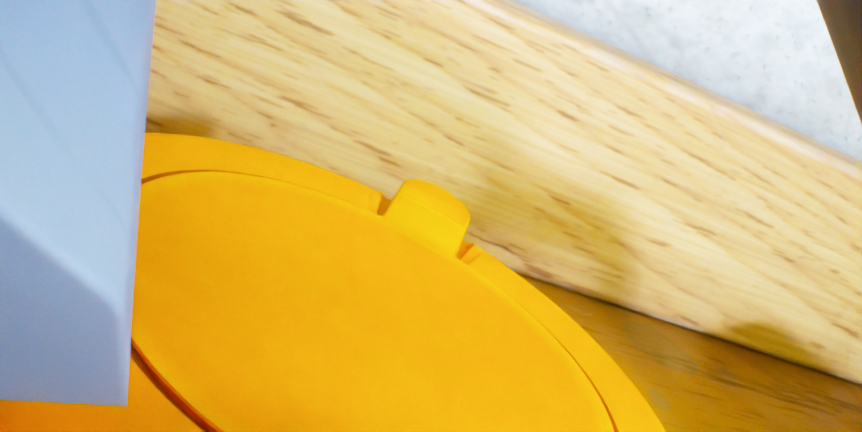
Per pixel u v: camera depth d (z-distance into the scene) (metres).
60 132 0.062
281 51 0.300
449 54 0.312
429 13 0.305
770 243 0.372
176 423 0.131
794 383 0.389
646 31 0.344
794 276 0.382
